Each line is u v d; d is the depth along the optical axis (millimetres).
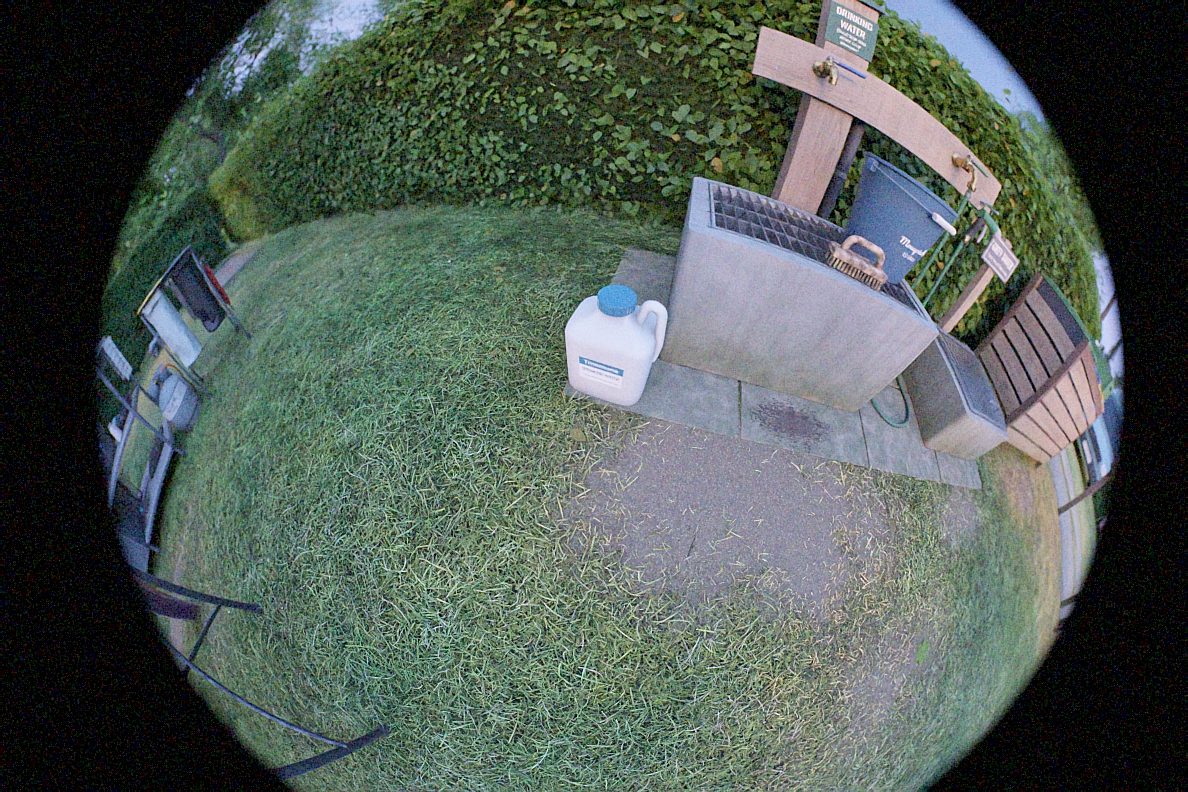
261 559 353
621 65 676
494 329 853
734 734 291
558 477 621
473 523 545
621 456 657
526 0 445
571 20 518
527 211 1330
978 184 285
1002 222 380
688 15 442
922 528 523
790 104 635
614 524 569
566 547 534
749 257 502
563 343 839
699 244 514
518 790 188
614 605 475
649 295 984
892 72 309
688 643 420
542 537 545
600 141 965
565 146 1004
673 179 1011
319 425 616
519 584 485
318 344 797
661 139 897
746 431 704
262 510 433
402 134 991
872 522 556
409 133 984
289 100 549
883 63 291
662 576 510
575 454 654
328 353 766
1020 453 641
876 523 554
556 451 655
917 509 563
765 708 321
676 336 727
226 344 765
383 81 692
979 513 505
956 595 357
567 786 213
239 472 465
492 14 486
